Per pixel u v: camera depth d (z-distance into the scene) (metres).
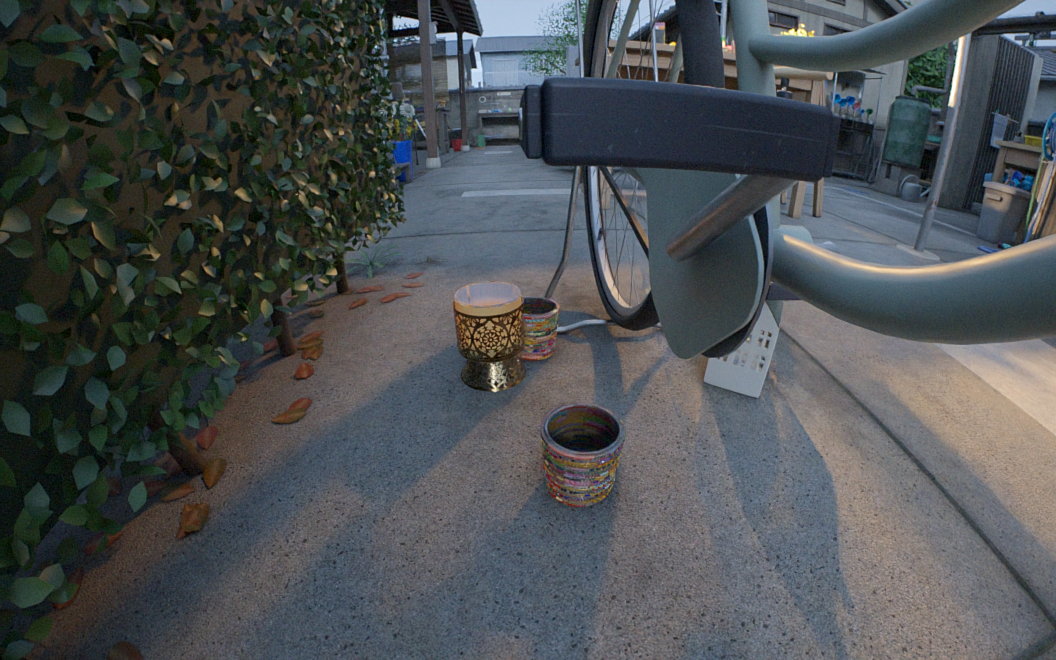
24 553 0.127
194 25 0.290
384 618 0.320
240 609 0.309
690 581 0.347
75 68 0.178
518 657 0.293
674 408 0.580
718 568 0.355
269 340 0.790
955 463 0.426
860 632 0.272
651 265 0.385
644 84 0.085
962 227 2.360
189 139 0.319
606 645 0.300
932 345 0.720
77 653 0.228
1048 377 0.579
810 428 0.523
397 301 0.942
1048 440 0.426
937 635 0.248
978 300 0.106
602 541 0.395
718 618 0.311
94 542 0.337
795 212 1.870
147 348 0.285
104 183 0.183
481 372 0.629
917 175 3.595
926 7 0.103
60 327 0.198
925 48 0.117
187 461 0.438
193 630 0.281
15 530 0.129
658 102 0.087
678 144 0.092
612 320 0.771
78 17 0.167
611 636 0.307
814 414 0.549
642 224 1.590
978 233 2.035
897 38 0.123
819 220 1.894
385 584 0.351
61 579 0.144
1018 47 2.451
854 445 0.484
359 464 0.491
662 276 0.356
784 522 0.393
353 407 0.594
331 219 0.658
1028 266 0.085
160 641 0.263
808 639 0.278
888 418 0.525
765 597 0.321
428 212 1.886
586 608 0.331
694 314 0.292
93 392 0.198
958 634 0.241
